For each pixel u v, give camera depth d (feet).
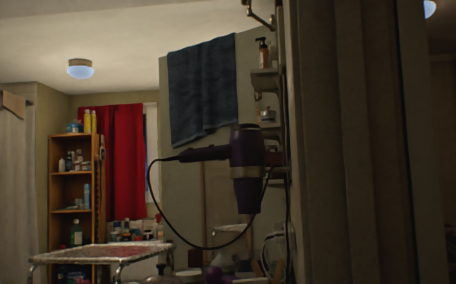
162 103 9.406
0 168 11.622
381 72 1.993
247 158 3.954
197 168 8.695
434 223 1.897
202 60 8.751
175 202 9.008
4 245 11.530
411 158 1.946
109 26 9.180
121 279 13.230
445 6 8.873
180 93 9.004
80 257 6.415
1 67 11.715
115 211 14.153
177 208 8.964
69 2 7.488
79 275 13.407
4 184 11.695
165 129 9.307
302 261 1.999
